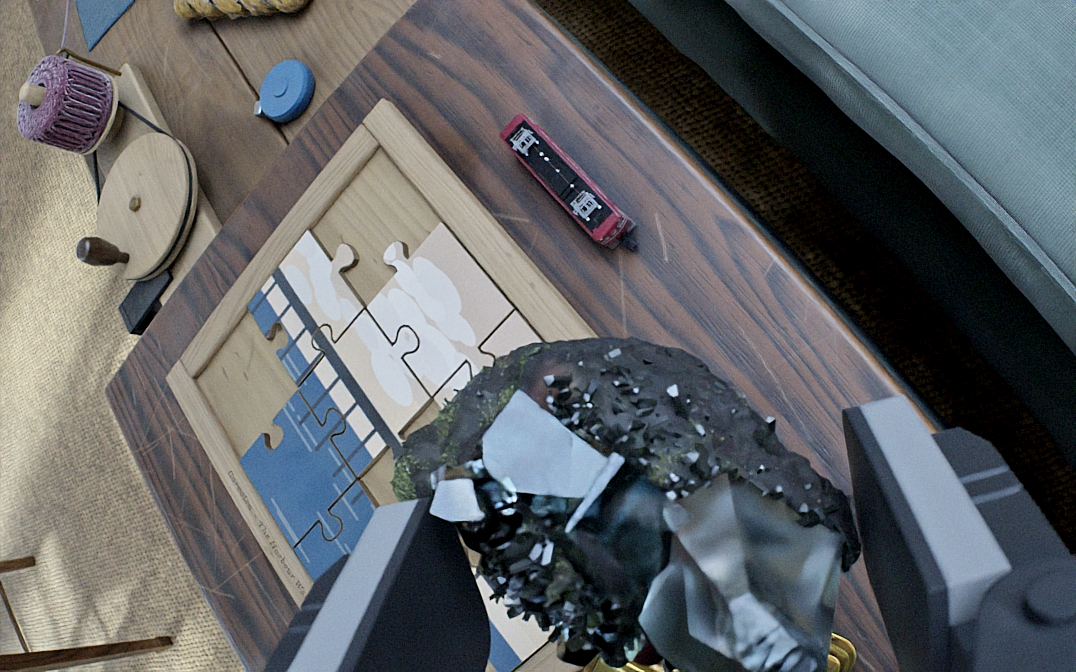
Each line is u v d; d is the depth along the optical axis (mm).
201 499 583
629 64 1415
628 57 1417
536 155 468
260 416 560
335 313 534
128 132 761
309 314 543
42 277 2084
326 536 520
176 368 592
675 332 451
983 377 1133
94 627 1866
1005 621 51
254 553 557
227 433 572
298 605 524
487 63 519
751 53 807
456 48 530
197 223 699
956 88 388
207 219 697
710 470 93
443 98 529
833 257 1243
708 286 446
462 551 104
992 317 698
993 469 78
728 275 442
